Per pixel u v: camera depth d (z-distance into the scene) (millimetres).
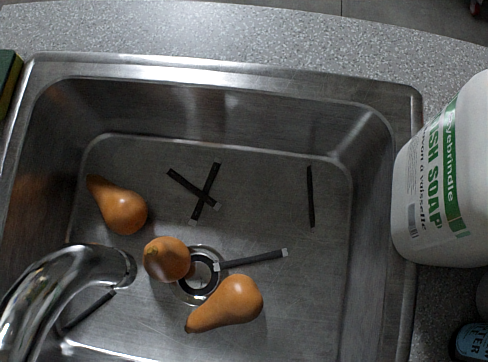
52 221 610
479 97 292
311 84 521
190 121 624
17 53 551
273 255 637
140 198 620
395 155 498
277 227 653
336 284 630
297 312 621
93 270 197
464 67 528
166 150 687
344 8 1599
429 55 533
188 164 681
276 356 606
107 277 222
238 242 649
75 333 619
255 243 648
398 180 458
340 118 554
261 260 636
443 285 460
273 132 622
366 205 584
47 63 541
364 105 514
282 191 666
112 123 663
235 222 656
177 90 542
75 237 656
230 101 552
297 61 532
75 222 662
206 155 683
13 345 132
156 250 526
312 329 614
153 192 671
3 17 571
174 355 609
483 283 441
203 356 608
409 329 446
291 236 649
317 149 657
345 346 570
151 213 663
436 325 449
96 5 565
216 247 648
